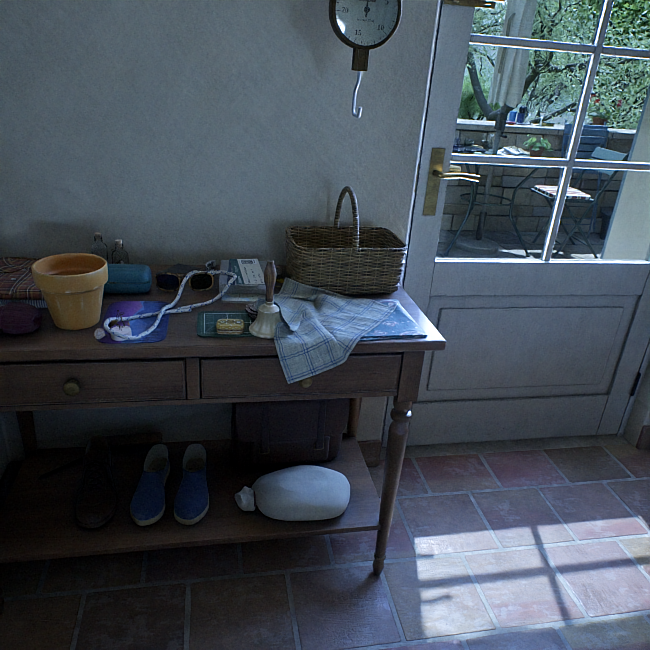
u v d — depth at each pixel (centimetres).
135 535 143.9
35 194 146.4
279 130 150.7
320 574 160.4
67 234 152.1
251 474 167.9
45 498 153.3
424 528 179.2
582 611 155.5
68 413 174.5
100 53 135.8
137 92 140.8
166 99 142.6
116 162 146.7
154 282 145.4
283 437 162.4
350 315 132.7
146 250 157.7
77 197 148.6
